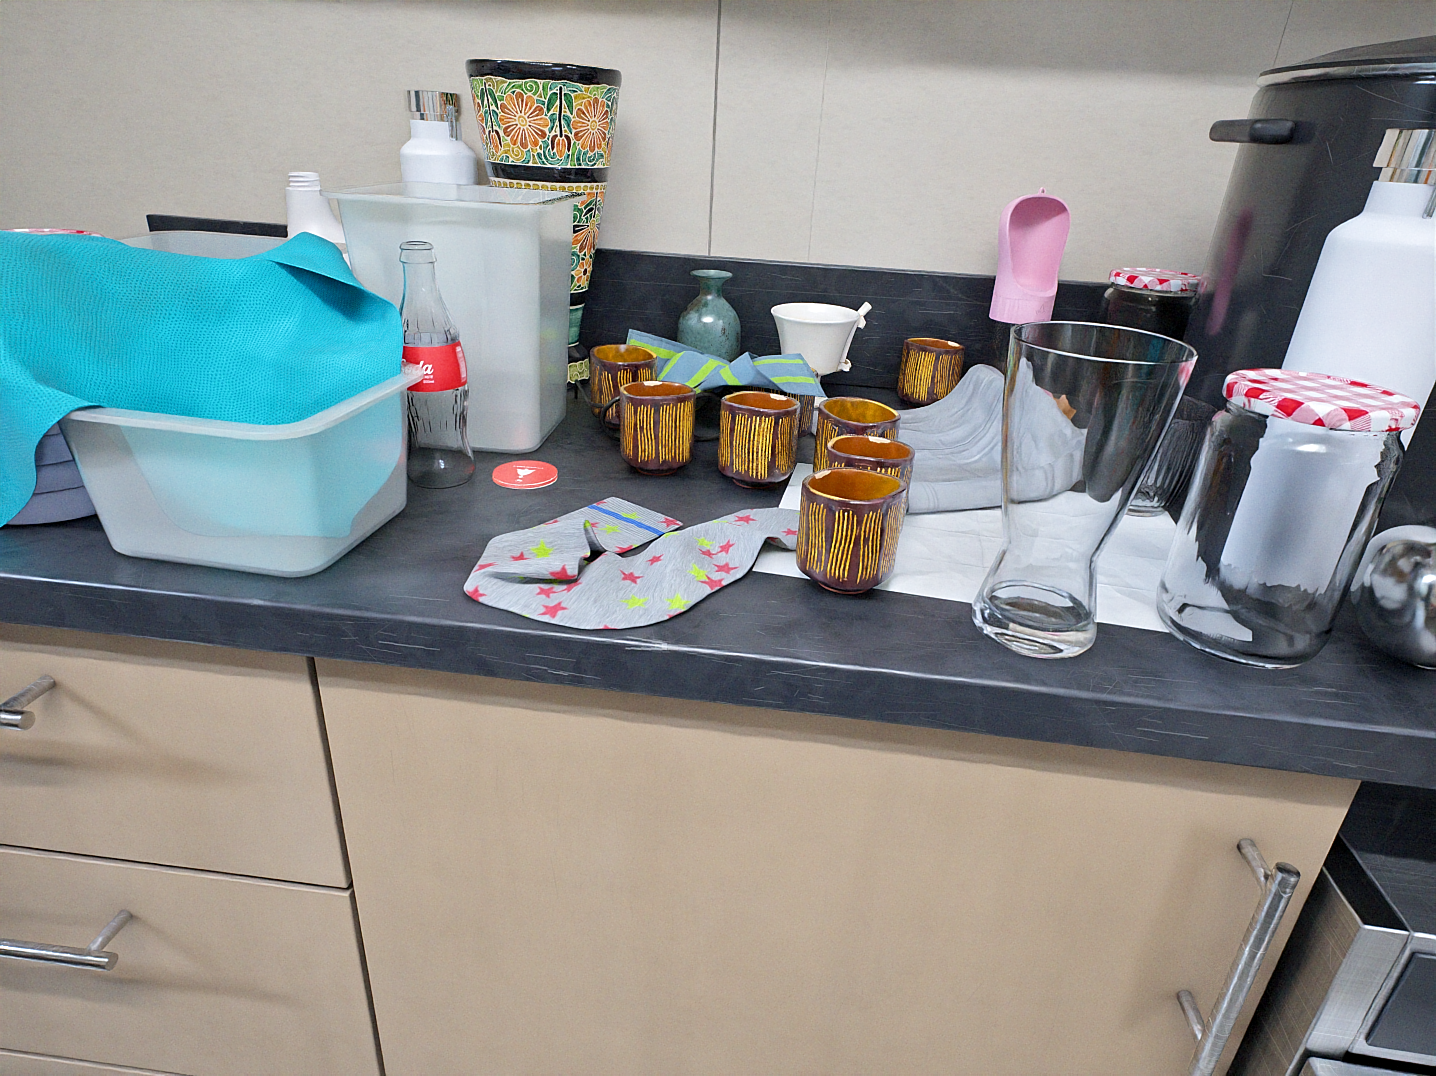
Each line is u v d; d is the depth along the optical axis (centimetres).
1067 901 53.8
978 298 92.5
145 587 50.3
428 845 58.5
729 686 47.9
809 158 90.7
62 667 55.7
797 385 73.5
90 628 51.7
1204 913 52.8
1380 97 54.2
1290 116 60.3
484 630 48.4
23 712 52.5
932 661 47.3
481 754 54.6
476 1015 65.4
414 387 61.4
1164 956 54.7
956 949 56.6
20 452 51.0
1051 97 85.9
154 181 100.2
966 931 55.9
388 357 59.0
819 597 53.2
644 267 95.4
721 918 58.1
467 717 53.5
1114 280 84.1
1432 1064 51.3
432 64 91.4
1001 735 47.2
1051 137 87.3
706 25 86.8
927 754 50.4
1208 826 50.1
